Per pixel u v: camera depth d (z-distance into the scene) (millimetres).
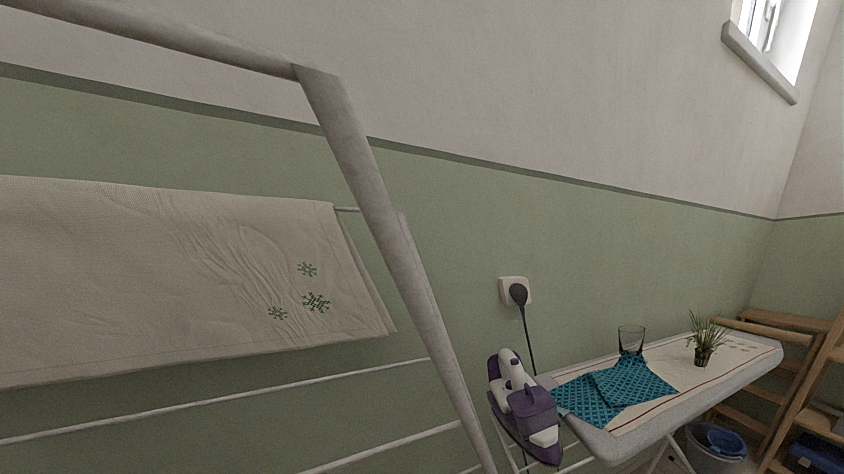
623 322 853
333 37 316
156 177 285
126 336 266
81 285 241
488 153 454
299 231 305
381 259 426
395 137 380
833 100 934
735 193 932
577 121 519
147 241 251
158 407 351
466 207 467
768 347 822
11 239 216
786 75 891
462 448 674
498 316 587
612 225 671
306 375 429
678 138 684
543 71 453
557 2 427
